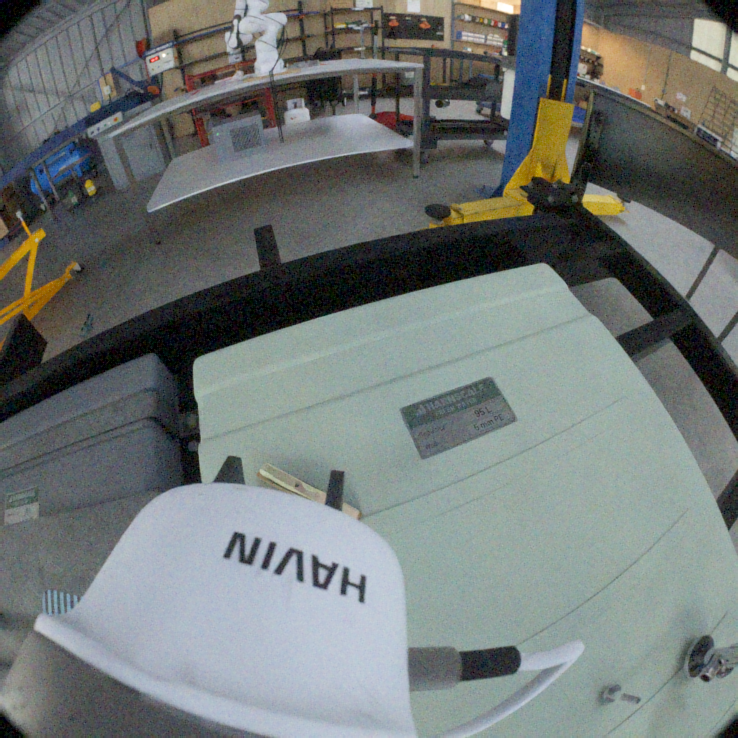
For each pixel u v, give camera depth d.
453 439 0.354
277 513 0.065
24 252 1.181
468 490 0.320
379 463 0.343
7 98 1.510
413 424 0.366
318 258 0.503
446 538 0.295
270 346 0.439
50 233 2.388
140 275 1.541
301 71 1.244
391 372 0.412
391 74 4.050
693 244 1.722
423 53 1.433
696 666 0.137
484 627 0.241
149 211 1.555
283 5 2.604
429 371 0.406
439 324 0.453
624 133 0.736
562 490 0.311
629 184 0.866
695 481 0.287
